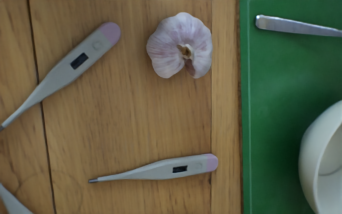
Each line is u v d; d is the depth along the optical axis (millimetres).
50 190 327
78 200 338
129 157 346
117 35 304
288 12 363
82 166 332
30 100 294
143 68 330
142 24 319
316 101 405
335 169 431
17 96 297
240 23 347
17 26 284
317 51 388
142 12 317
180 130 359
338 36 376
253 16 350
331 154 422
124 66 323
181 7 328
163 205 373
